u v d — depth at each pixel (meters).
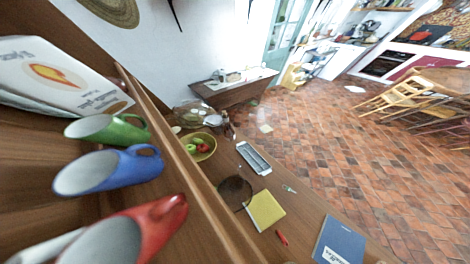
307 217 0.415
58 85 0.199
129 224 0.137
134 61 0.883
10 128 0.179
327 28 2.198
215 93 1.136
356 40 2.324
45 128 0.219
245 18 1.066
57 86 0.199
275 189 0.477
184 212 0.155
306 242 0.372
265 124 1.823
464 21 1.863
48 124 0.229
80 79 0.219
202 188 0.191
